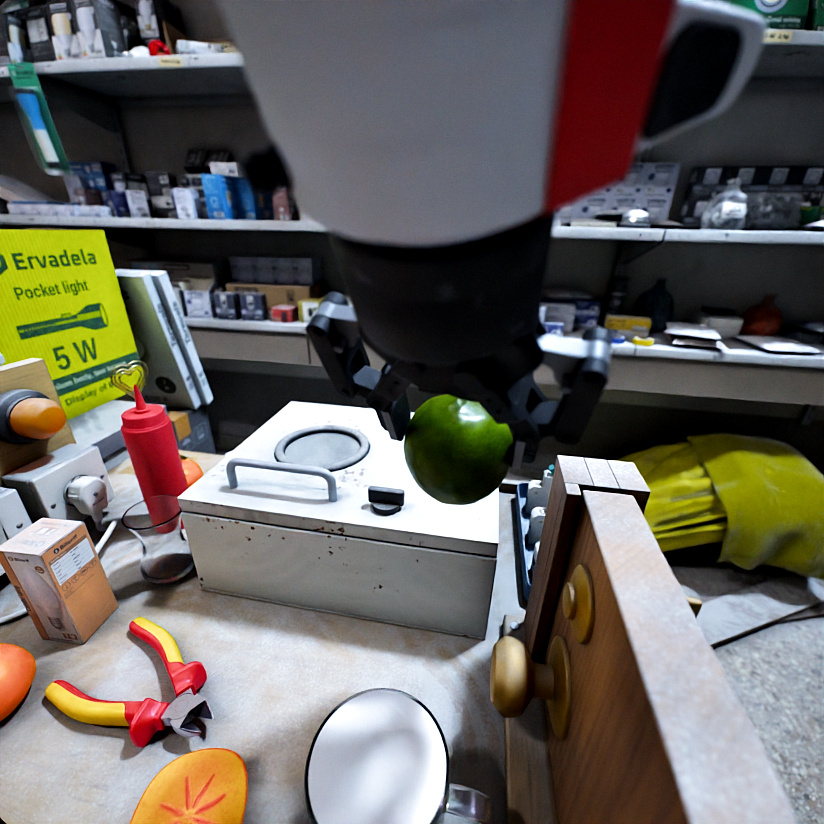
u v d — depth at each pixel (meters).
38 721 0.336
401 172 0.084
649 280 1.522
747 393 1.285
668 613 0.197
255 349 1.531
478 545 0.363
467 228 0.095
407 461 0.260
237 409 2.099
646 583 0.213
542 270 0.133
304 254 1.711
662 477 1.515
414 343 0.138
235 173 1.351
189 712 0.325
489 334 0.136
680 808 0.133
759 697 1.092
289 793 0.297
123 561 0.497
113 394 0.851
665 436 1.759
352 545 0.389
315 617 0.432
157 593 0.455
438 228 0.094
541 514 0.516
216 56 1.148
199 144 1.605
